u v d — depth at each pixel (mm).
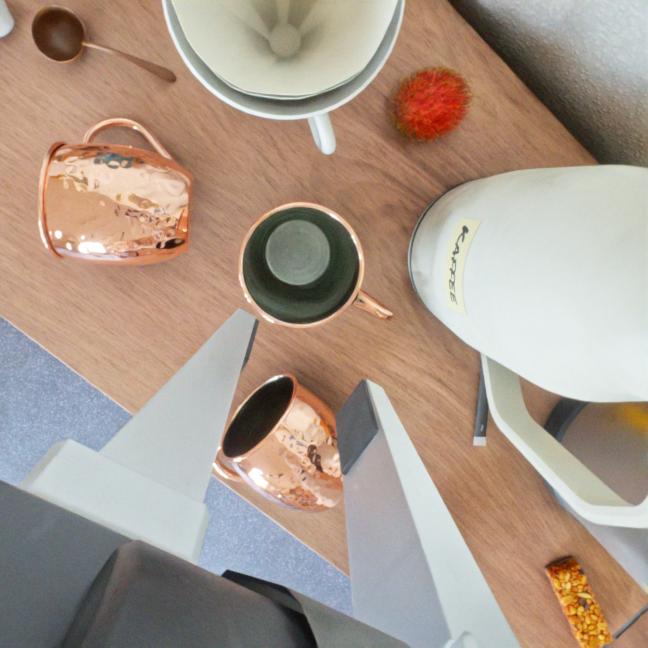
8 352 1277
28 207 369
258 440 401
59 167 286
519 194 245
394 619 89
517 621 466
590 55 325
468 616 82
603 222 195
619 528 331
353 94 267
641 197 195
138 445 73
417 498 109
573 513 404
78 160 289
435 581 85
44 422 1319
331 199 381
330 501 347
